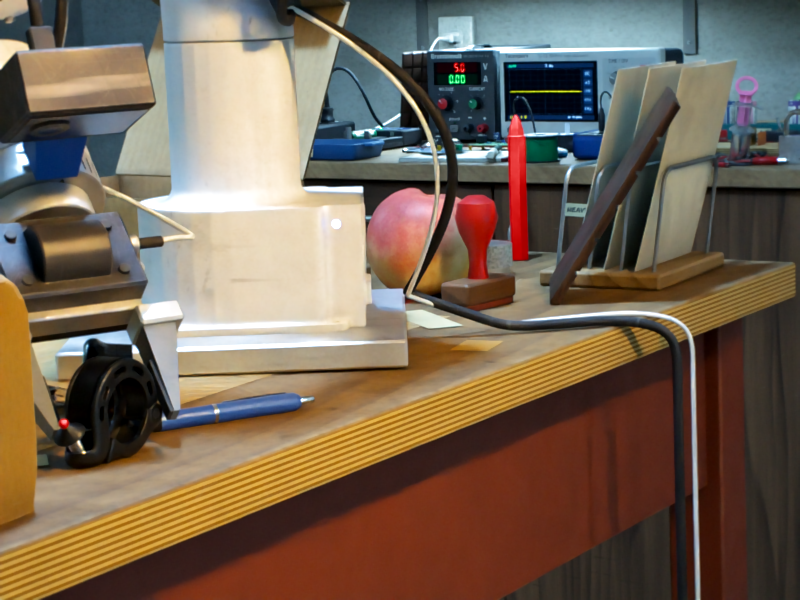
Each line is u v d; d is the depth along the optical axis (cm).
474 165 318.4
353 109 402.3
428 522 123.0
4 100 100.6
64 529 89.1
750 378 301.3
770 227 296.3
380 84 398.3
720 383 156.0
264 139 126.3
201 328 125.1
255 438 104.9
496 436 129.5
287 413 110.7
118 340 124.9
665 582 313.5
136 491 94.9
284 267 124.7
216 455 101.5
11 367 89.9
